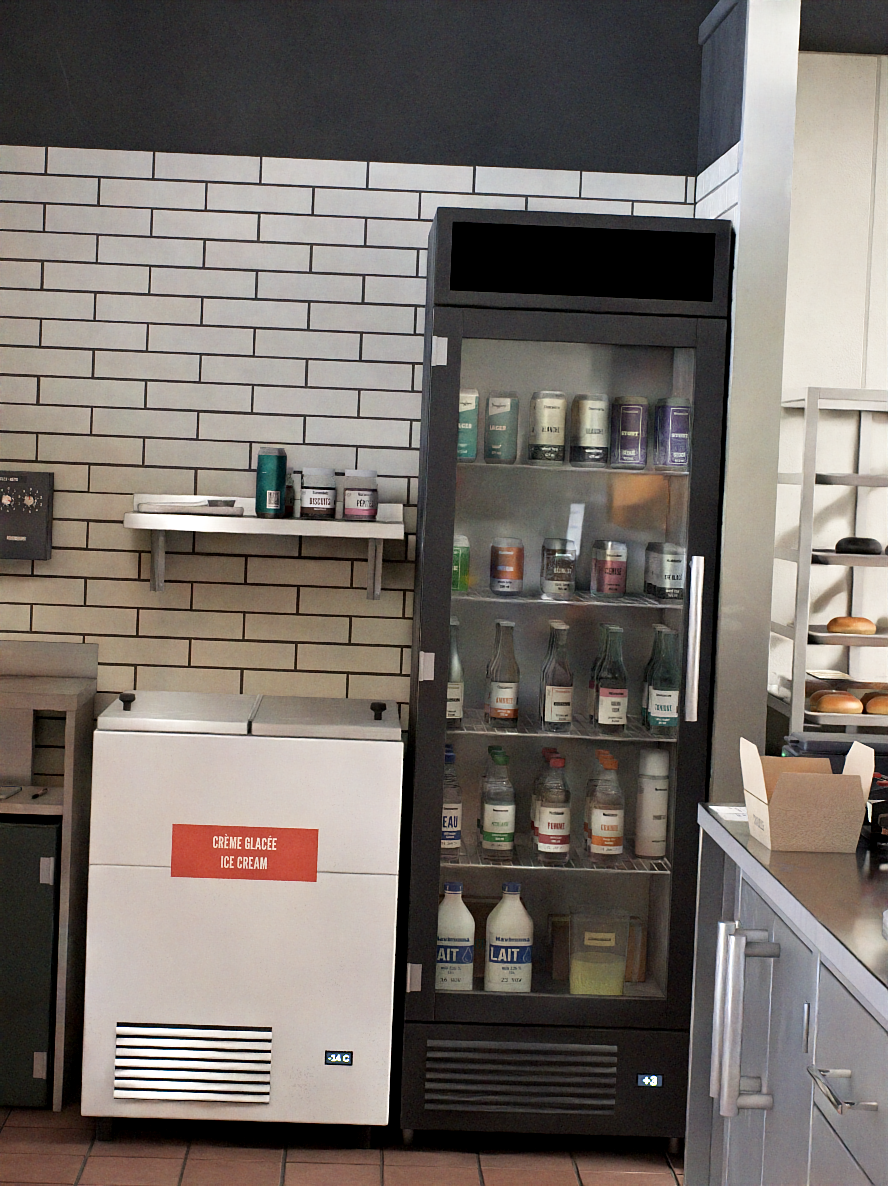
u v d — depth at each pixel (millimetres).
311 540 5736
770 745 5799
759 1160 3320
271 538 5734
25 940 5358
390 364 5723
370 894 5121
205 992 5119
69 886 5358
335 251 5704
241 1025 5125
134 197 5682
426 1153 5174
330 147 5691
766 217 5034
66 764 5343
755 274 5039
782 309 5044
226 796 5100
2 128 5663
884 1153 2577
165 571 5730
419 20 5683
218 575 5734
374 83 5687
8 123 5663
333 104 5686
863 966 2688
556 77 5701
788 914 3145
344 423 5726
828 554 5101
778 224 5035
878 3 5718
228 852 5105
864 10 5717
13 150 5668
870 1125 2648
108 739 5085
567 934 5516
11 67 5656
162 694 5620
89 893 5101
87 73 5663
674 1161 5191
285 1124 5358
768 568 5071
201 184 5686
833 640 5122
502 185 5710
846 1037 2790
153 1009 5117
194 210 5691
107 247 5686
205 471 5720
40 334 5694
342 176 5696
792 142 5028
